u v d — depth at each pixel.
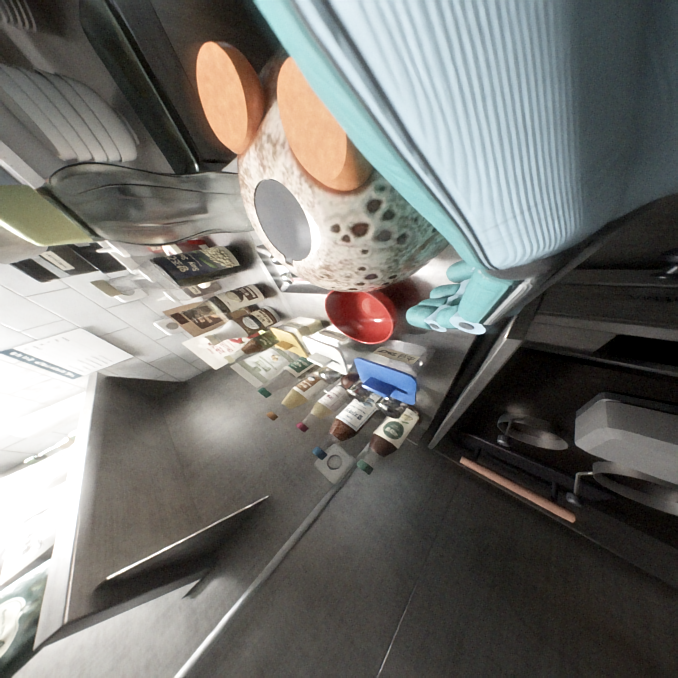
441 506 0.391
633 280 0.176
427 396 0.378
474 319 0.060
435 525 0.369
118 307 0.657
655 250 0.199
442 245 0.101
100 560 0.259
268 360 0.711
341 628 0.290
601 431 0.149
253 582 0.335
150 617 0.327
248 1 0.254
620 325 0.132
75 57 0.261
